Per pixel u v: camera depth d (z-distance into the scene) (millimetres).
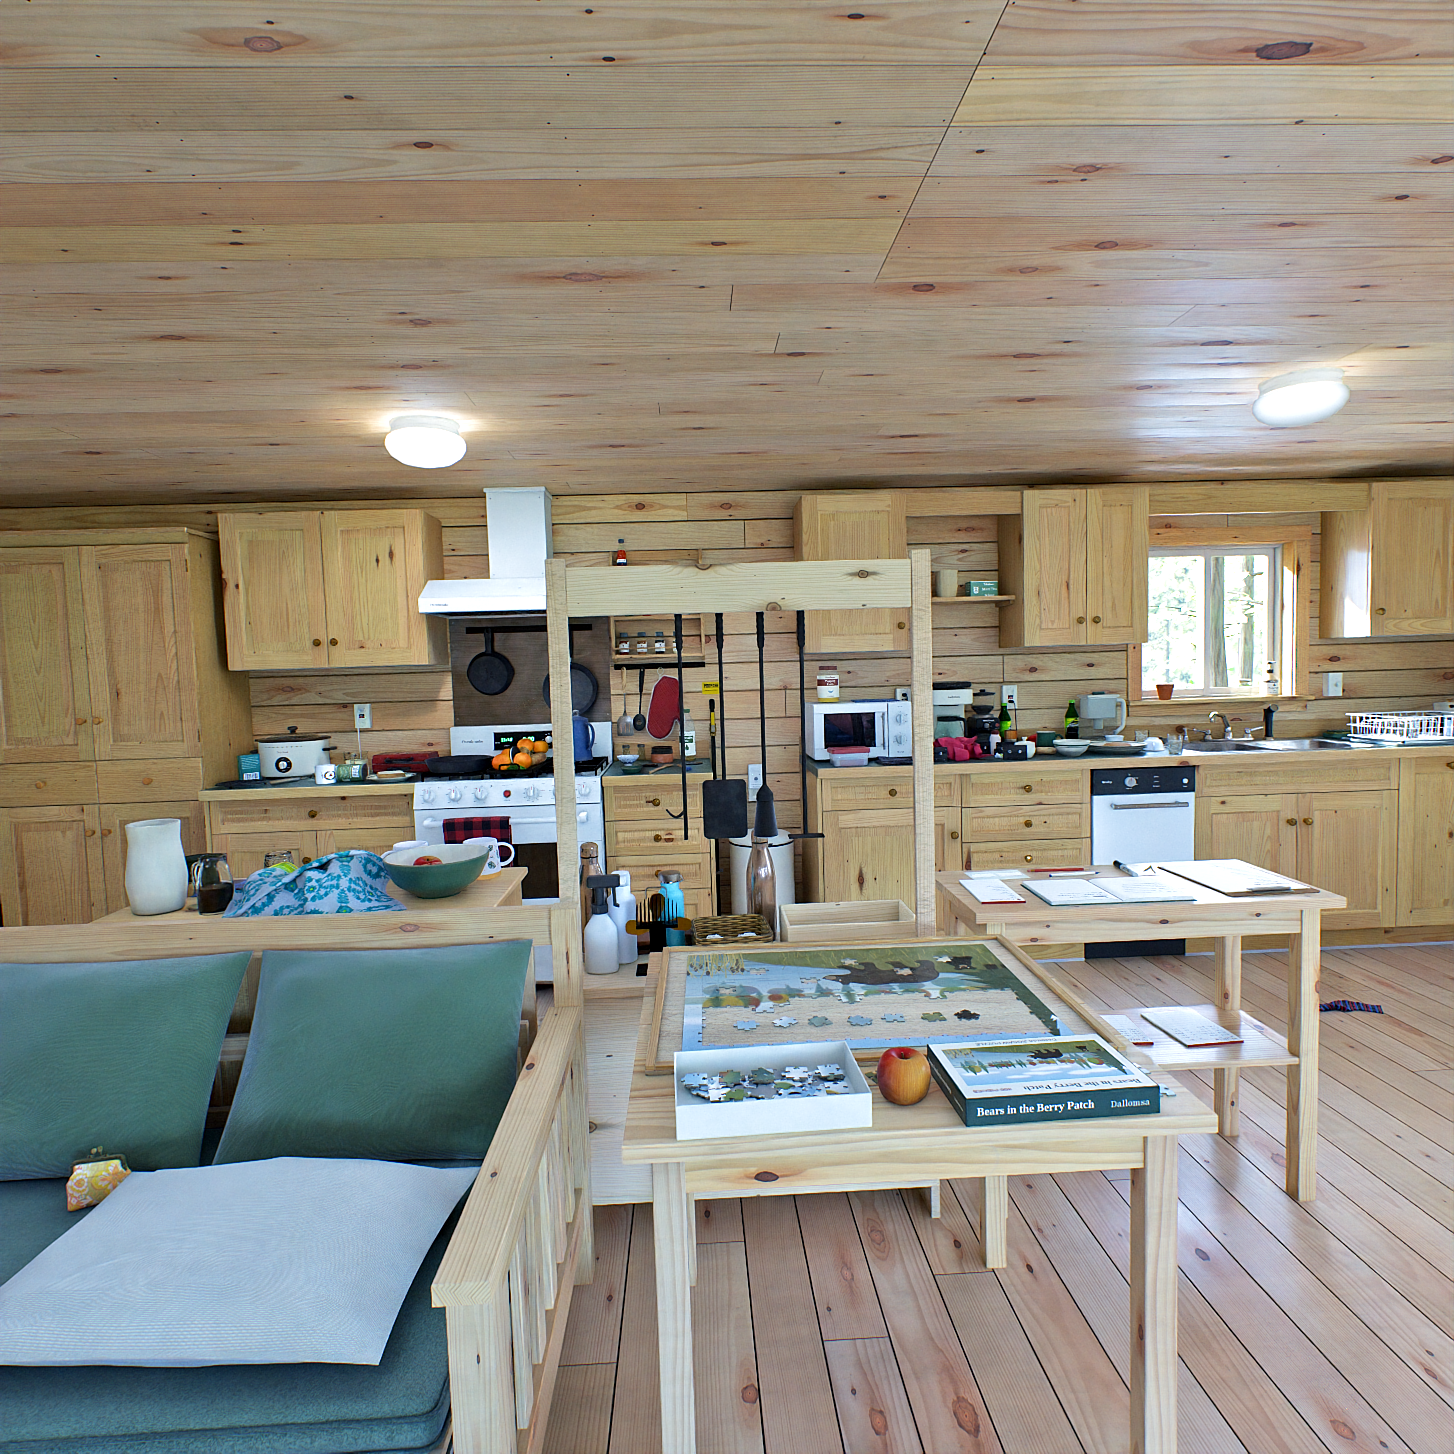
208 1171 1397
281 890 1949
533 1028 1865
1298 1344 1665
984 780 3673
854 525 3836
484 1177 1224
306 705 4103
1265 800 3732
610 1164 2033
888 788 3664
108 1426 1049
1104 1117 1161
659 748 4007
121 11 1082
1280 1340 1676
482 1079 1622
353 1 1077
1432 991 3350
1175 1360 1215
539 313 2027
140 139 1336
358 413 2742
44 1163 1542
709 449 3327
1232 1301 1780
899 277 1895
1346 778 3748
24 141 1332
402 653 3788
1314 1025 2069
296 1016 1665
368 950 1830
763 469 3690
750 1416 1542
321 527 3738
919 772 2002
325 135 1340
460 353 2260
